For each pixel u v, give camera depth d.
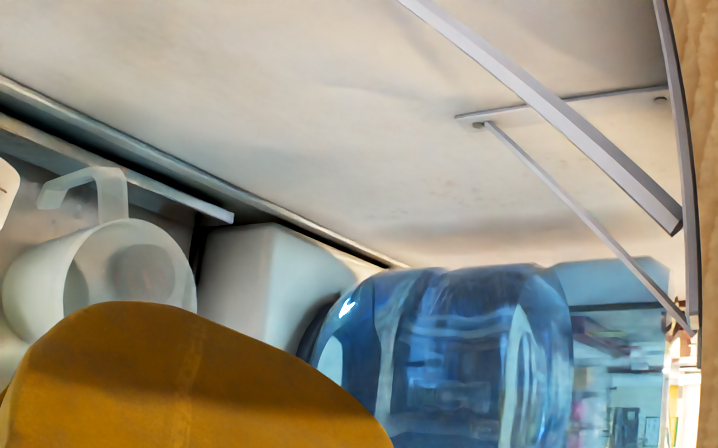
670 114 0.314
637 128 0.338
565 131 0.112
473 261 0.733
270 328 0.566
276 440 0.105
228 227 0.623
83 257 0.473
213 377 0.109
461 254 0.704
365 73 0.321
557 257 0.674
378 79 0.326
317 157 0.450
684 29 0.051
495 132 0.349
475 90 0.325
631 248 0.605
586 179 0.431
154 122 0.411
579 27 0.252
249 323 0.562
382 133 0.396
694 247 0.083
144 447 0.083
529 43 0.272
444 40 0.280
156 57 0.319
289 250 0.600
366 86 0.335
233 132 0.418
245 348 0.122
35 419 0.073
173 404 0.095
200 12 0.274
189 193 0.564
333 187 0.514
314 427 0.117
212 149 0.453
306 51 0.304
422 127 0.380
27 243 0.446
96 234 0.423
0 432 0.072
